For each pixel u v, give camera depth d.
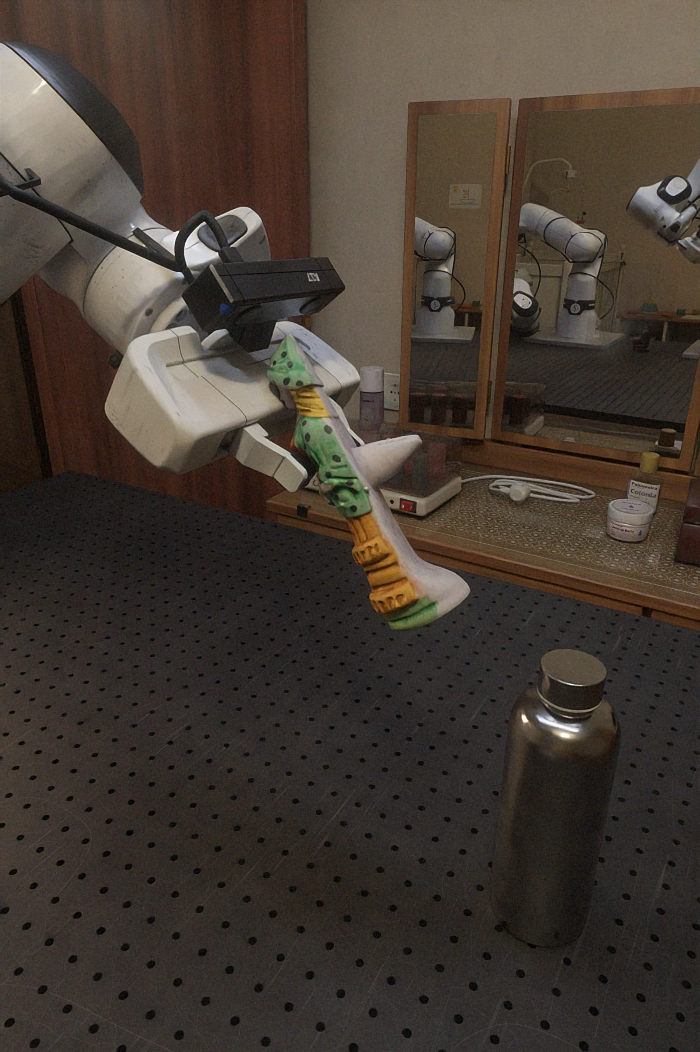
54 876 0.575
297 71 1.347
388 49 1.397
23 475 2.752
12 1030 0.468
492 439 1.552
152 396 0.401
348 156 1.512
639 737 0.729
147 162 1.594
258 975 0.502
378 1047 0.460
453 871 0.582
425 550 1.225
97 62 1.574
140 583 1.019
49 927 0.535
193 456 0.414
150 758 0.702
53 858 0.591
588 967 0.509
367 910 0.549
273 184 1.444
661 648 0.876
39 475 2.698
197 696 0.786
